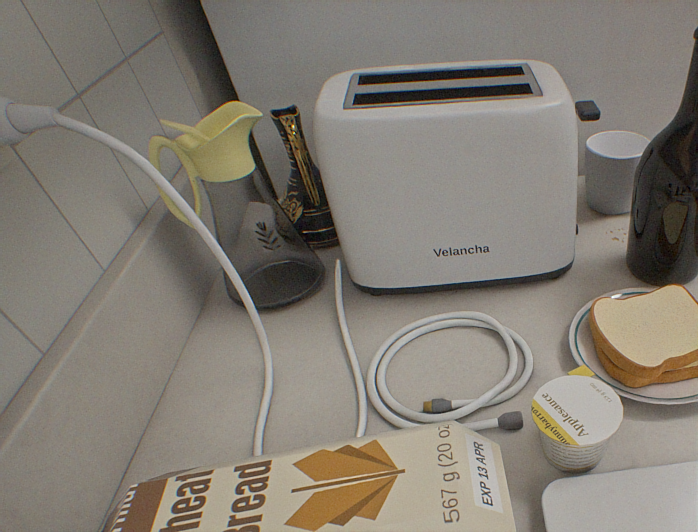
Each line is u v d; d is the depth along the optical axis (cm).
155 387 47.3
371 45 65.6
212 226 61.5
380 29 64.5
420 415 45.1
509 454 43.1
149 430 45.4
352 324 54.9
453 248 53.7
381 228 51.2
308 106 69.7
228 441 44.5
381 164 46.7
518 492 40.6
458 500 27.2
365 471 28.7
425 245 53.0
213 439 44.7
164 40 58.4
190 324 54.3
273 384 49.1
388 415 45.2
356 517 26.8
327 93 48.7
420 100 49.5
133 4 53.3
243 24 62.3
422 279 56.0
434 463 28.9
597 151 69.8
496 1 64.1
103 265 44.6
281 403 47.4
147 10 55.7
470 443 30.9
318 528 26.5
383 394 47.0
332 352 52.0
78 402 38.1
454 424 32.1
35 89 39.4
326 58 66.0
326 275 61.2
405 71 52.5
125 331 44.1
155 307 48.7
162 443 44.4
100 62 47.2
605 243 65.0
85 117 44.4
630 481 39.0
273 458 29.7
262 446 44.1
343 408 46.8
